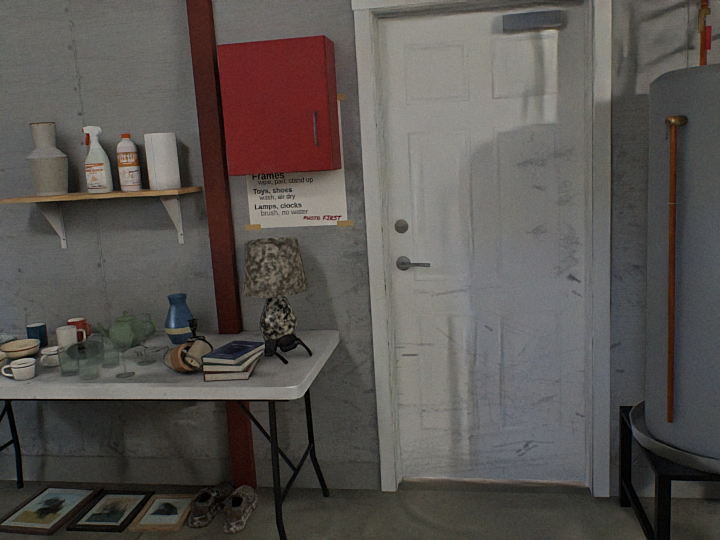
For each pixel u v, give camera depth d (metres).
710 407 2.133
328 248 2.825
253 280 2.572
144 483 3.177
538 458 2.950
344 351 2.896
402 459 3.055
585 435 2.880
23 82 2.914
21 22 2.866
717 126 1.986
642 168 2.568
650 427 2.367
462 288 2.869
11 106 2.943
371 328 2.858
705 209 2.046
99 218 2.970
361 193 2.761
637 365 2.704
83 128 2.775
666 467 2.175
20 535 2.790
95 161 2.760
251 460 3.018
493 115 2.722
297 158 2.588
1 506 3.042
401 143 2.801
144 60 2.808
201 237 2.908
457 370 2.934
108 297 3.032
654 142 2.200
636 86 2.519
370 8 2.612
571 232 2.755
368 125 2.693
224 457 3.083
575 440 2.908
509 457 2.971
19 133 2.960
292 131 2.573
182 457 3.118
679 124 2.039
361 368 2.897
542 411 2.906
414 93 2.756
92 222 2.979
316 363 2.436
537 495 2.857
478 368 2.921
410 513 2.777
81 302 3.059
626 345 2.697
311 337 2.779
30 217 3.024
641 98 2.524
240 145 2.616
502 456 2.975
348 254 2.816
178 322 2.759
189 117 2.821
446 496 2.894
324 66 2.509
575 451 2.917
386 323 2.834
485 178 2.771
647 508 2.708
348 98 2.700
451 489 2.951
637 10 2.473
